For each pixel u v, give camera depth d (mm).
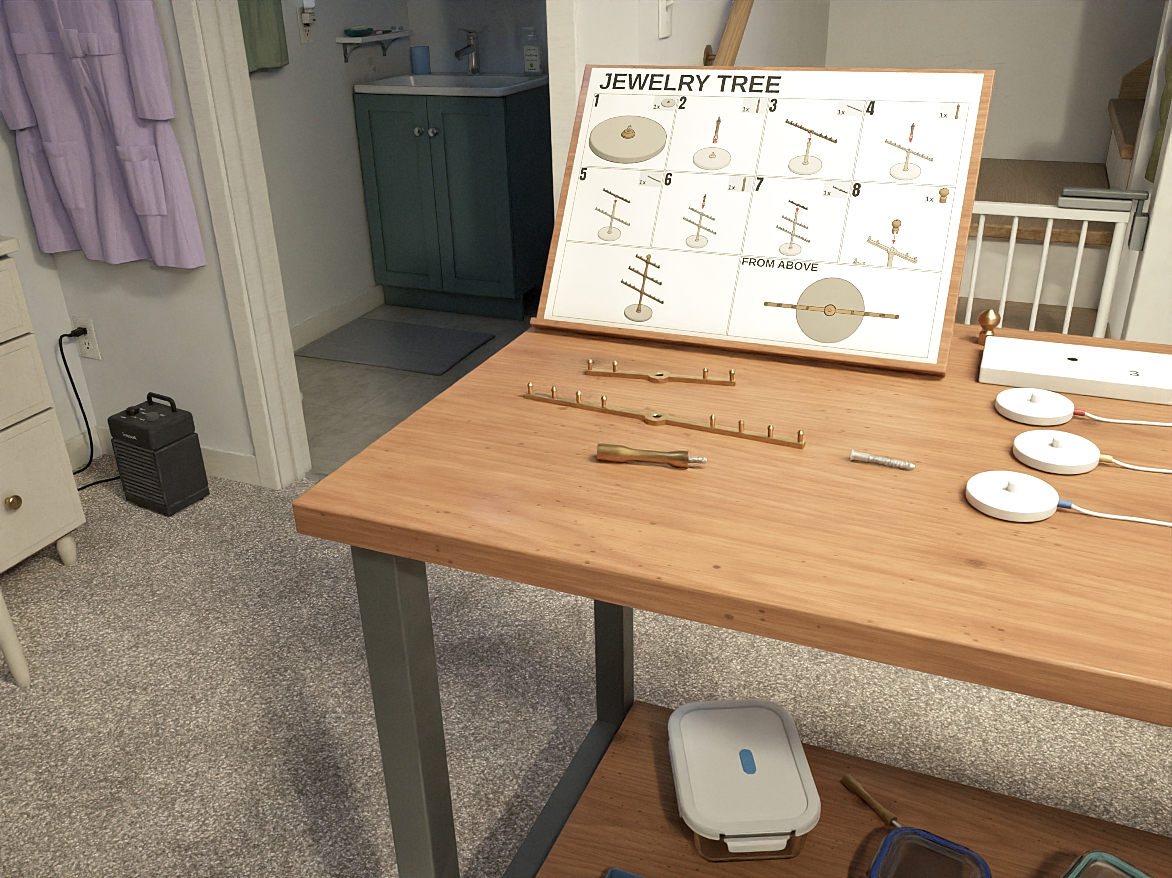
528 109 3599
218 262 2417
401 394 3196
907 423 892
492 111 3454
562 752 1743
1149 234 1894
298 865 1540
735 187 1076
